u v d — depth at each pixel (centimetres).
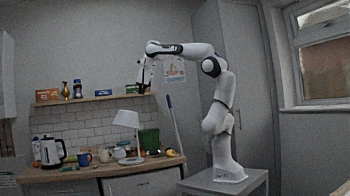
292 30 191.1
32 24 179.1
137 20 215.4
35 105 162.7
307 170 165.4
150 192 149.8
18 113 171.3
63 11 190.4
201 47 131.1
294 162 180.3
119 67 207.3
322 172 149.8
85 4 198.2
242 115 184.2
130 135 206.4
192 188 125.4
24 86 174.9
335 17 145.3
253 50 192.4
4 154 162.6
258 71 192.8
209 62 122.6
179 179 157.6
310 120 162.6
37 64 180.3
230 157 130.6
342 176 130.7
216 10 185.6
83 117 192.7
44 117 179.8
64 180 128.6
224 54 183.1
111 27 206.4
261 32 197.5
